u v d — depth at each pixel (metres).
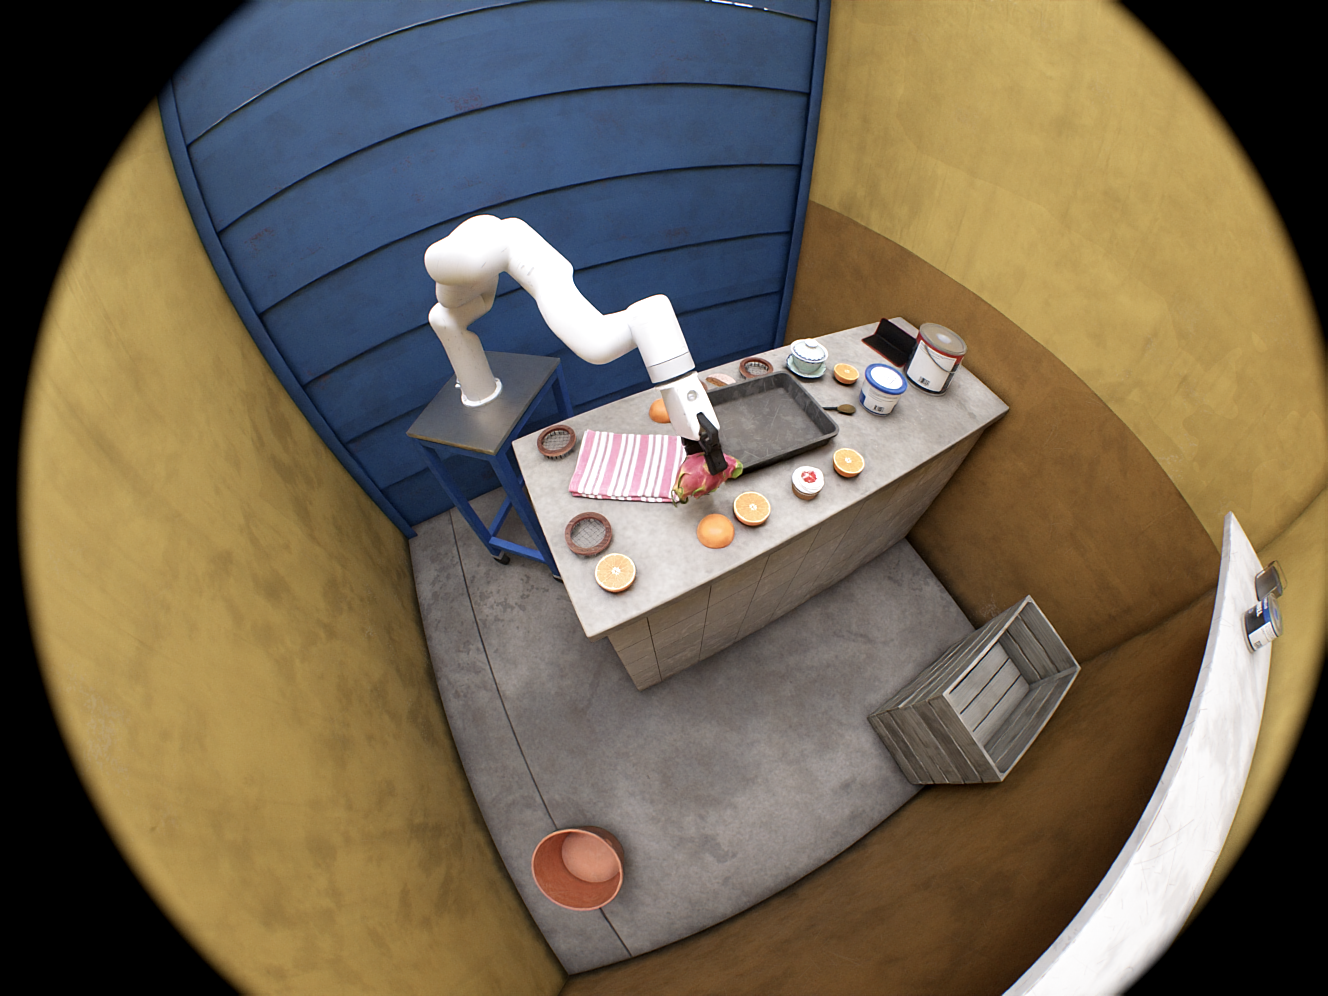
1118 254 0.530
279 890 0.250
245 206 0.520
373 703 0.911
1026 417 1.020
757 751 1.297
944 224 0.975
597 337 0.592
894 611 1.582
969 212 0.874
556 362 1.185
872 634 1.531
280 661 0.609
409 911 0.497
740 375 1.087
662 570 0.771
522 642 1.521
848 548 1.293
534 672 1.455
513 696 1.397
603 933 0.897
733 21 0.739
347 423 1.244
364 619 1.082
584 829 1.004
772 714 1.373
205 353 0.549
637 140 1.017
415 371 1.274
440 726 1.235
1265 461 0.288
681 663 1.359
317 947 0.220
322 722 0.654
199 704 0.326
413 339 1.185
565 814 1.157
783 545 0.823
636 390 1.926
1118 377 0.678
